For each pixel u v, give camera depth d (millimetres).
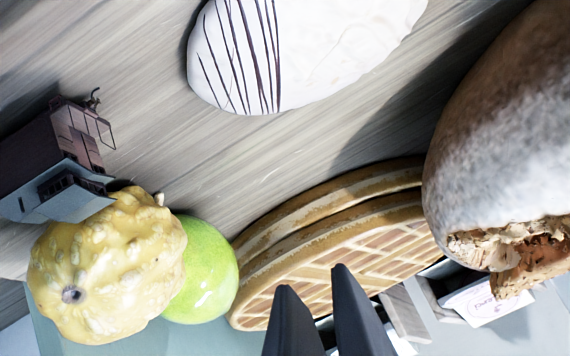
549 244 317
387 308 583
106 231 277
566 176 277
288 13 223
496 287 347
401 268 498
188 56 242
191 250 340
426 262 503
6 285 534
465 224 318
